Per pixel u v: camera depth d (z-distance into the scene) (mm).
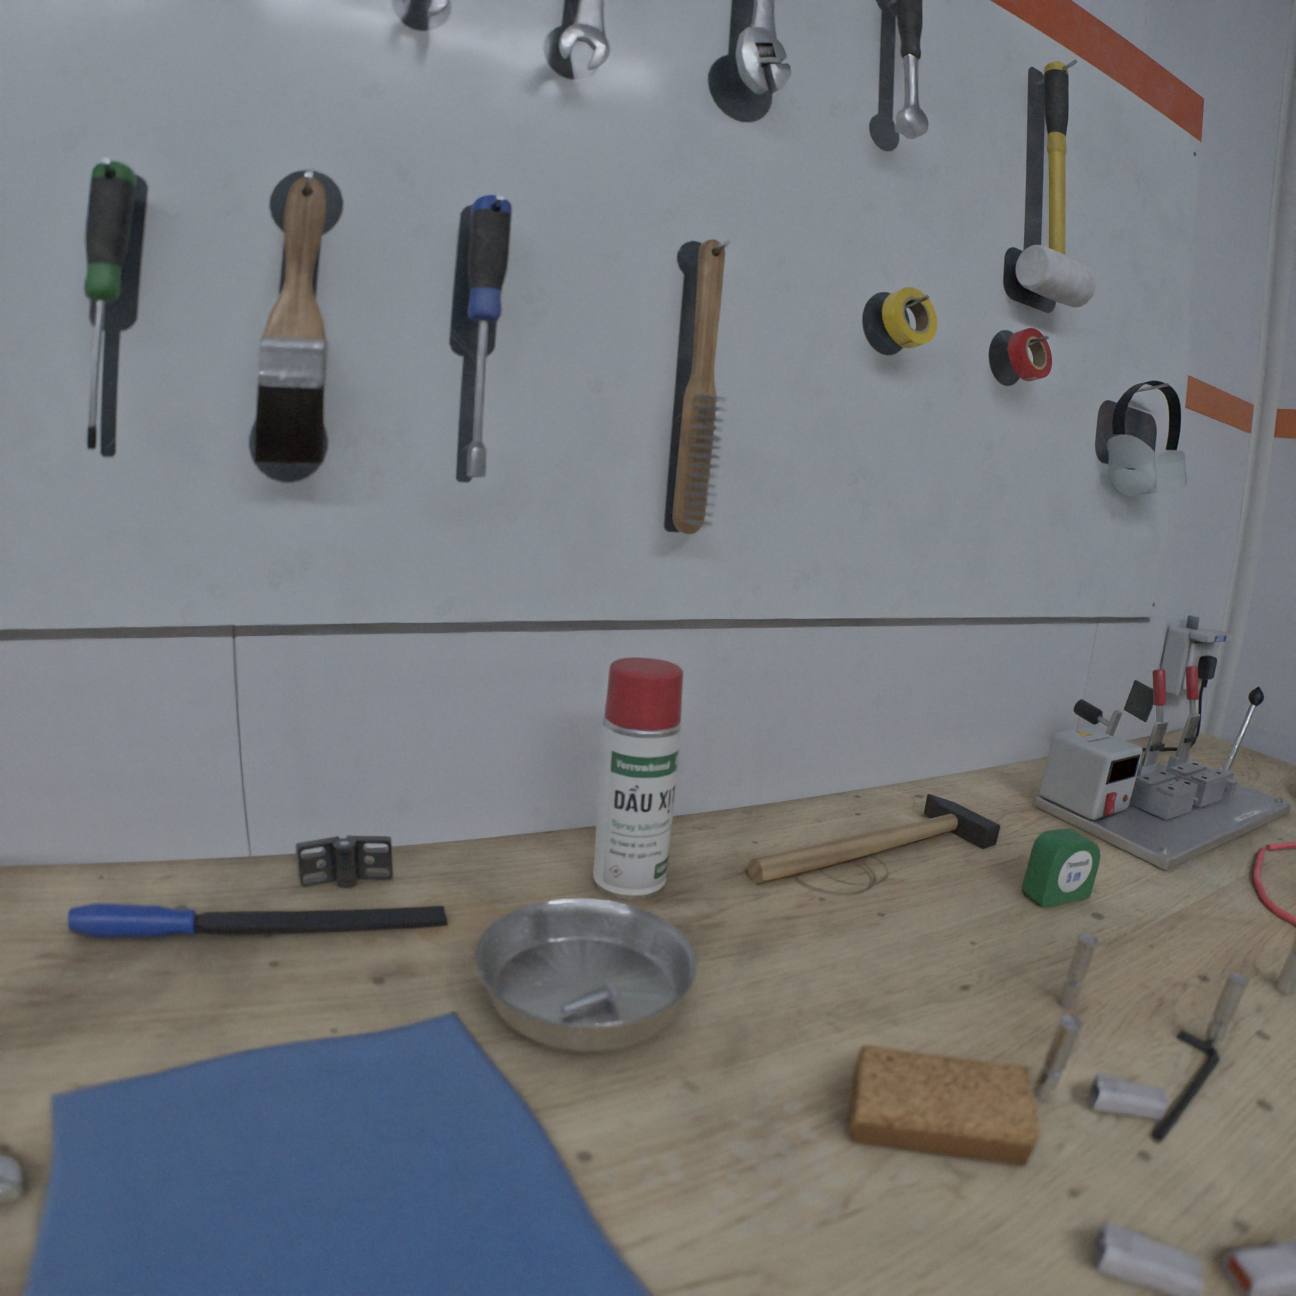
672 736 643
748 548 785
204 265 526
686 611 772
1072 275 807
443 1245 310
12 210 454
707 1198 358
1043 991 543
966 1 745
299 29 504
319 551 618
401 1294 280
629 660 665
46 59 438
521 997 503
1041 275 803
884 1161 383
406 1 495
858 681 914
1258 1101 404
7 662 541
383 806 710
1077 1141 387
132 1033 415
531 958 549
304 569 616
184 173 501
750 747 869
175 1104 363
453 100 570
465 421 644
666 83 637
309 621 627
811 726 899
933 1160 382
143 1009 439
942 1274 306
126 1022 423
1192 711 918
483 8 556
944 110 766
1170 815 839
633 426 706
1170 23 923
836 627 881
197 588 582
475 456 598
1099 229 909
